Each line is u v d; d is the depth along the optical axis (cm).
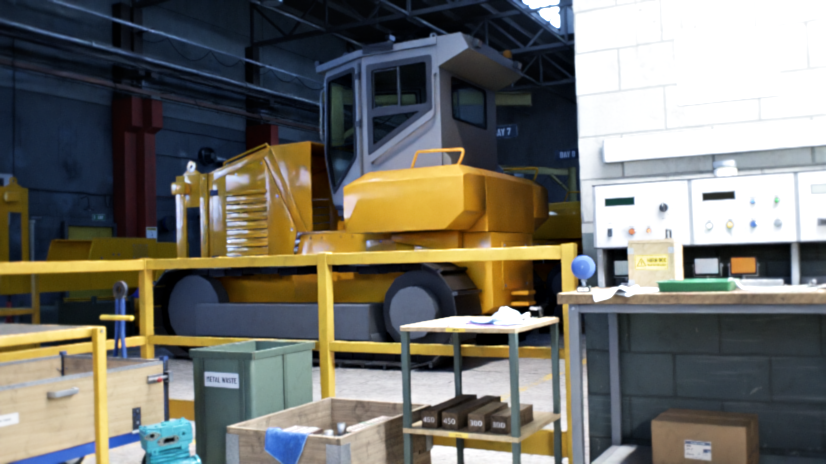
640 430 360.4
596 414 370.3
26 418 311.1
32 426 313.3
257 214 909.3
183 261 485.9
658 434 314.7
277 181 897.9
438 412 342.6
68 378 329.2
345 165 922.3
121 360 391.0
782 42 333.6
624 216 339.8
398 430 360.0
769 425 334.4
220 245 935.4
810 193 305.2
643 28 361.9
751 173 339.2
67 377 328.7
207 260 476.6
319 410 405.9
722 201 320.8
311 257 440.1
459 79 831.5
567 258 369.7
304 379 419.0
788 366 331.2
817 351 325.9
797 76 330.7
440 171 742.4
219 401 392.7
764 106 336.9
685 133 348.0
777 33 334.6
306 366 421.0
